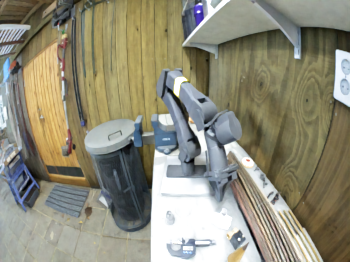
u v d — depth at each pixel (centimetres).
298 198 29.6
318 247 12.4
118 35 96.0
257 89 55.8
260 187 46.6
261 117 55.0
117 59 105.0
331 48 10.9
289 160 36.9
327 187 16.5
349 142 9.0
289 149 37.1
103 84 110.9
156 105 128.8
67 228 90.0
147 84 119.6
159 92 53.8
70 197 130.3
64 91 93.1
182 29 104.2
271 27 32.9
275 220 24.3
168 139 74.3
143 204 130.6
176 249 29.7
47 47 74.0
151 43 105.3
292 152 35.3
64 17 63.6
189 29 80.7
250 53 56.1
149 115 131.5
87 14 77.3
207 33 63.5
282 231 20.4
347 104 8.5
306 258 13.2
